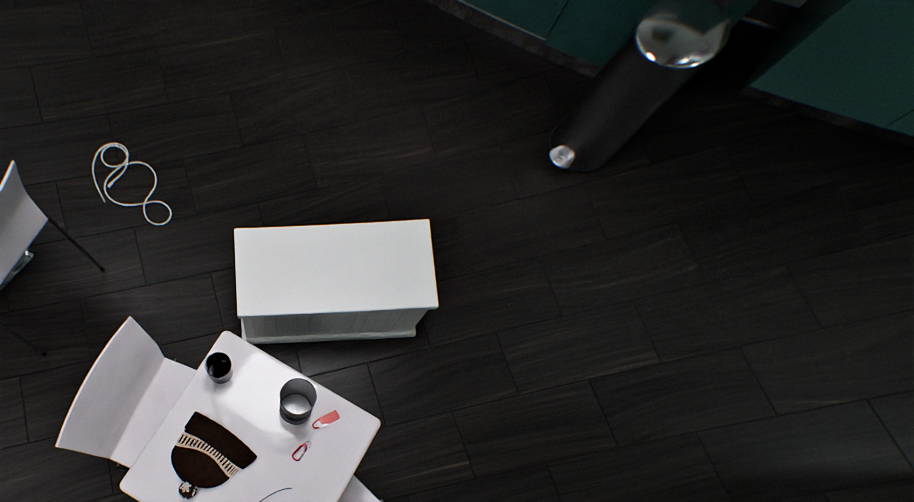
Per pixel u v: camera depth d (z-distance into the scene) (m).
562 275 2.593
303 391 1.602
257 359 1.685
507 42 2.889
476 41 2.891
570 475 2.371
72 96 2.790
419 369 2.477
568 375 2.477
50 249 2.595
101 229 2.625
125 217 2.642
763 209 2.671
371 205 2.675
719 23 2.183
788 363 2.499
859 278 2.591
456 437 2.403
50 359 2.467
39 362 2.463
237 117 2.782
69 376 2.449
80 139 2.736
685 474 2.381
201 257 2.599
